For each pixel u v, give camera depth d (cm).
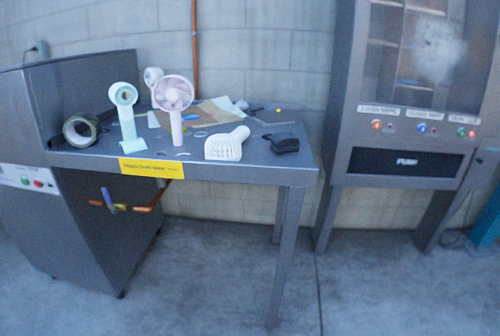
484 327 76.0
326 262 128.1
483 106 76.7
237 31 105.5
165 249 136.1
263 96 119.2
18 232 84.1
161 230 150.8
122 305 99.7
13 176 66.6
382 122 86.6
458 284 103.0
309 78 112.3
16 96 51.8
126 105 58.7
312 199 145.2
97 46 114.4
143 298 104.8
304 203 147.3
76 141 66.7
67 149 65.4
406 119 84.6
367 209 144.6
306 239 145.4
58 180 65.0
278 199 126.1
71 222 72.5
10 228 84.1
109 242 91.3
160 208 141.2
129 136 63.9
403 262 123.3
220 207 156.2
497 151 84.3
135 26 108.0
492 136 81.7
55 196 67.5
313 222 153.9
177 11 103.1
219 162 54.6
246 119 90.0
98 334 83.8
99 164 58.6
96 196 83.7
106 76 83.4
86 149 65.5
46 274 108.9
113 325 89.3
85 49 115.6
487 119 78.7
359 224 151.0
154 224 133.5
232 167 54.2
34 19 108.0
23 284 99.5
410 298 100.9
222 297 108.5
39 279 104.9
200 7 101.4
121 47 113.8
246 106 98.5
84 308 94.8
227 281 117.4
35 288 99.1
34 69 51.9
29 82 51.1
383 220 147.5
